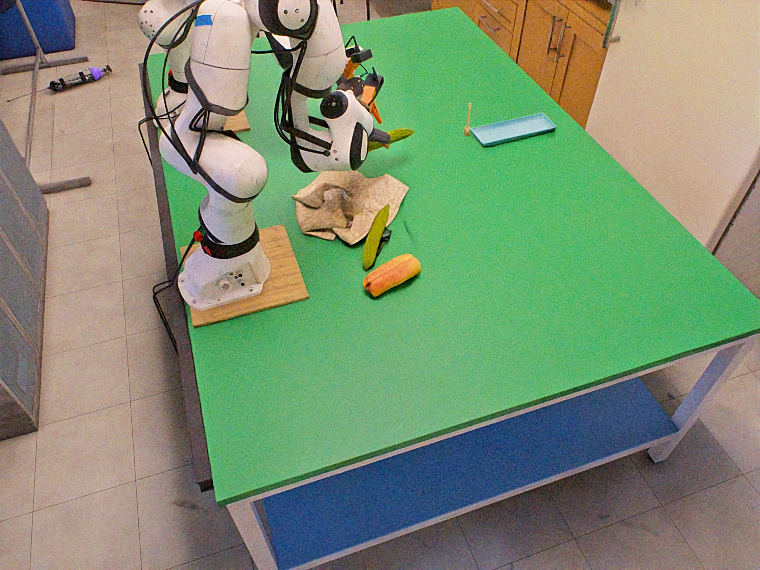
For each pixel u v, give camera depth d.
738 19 1.568
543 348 1.314
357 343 1.327
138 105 3.381
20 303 2.101
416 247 1.534
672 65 1.821
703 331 1.343
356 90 1.675
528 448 1.690
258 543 1.308
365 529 1.541
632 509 1.804
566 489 1.847
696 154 1.817
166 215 1.630
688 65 1.763
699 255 1.506
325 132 1.404
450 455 1.678
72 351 2.219
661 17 1.816
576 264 1.488
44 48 3.778
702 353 1.370
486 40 2.310
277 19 1.049
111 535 1.763
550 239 1.550
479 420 1.208
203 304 1.382
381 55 2.234
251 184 1.159
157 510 1.813
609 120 2.168
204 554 1.725
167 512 1.808
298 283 1.436
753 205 1.793
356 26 2.401
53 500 1.836
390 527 1.544
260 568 1.417
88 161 3.023
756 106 1.581
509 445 1.697
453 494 1.602
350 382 1.258
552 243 1.540
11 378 1.871
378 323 1.365
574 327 1.353
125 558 1.719
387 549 1.730
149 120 1.952
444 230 1.576
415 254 1.516
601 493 1.838
